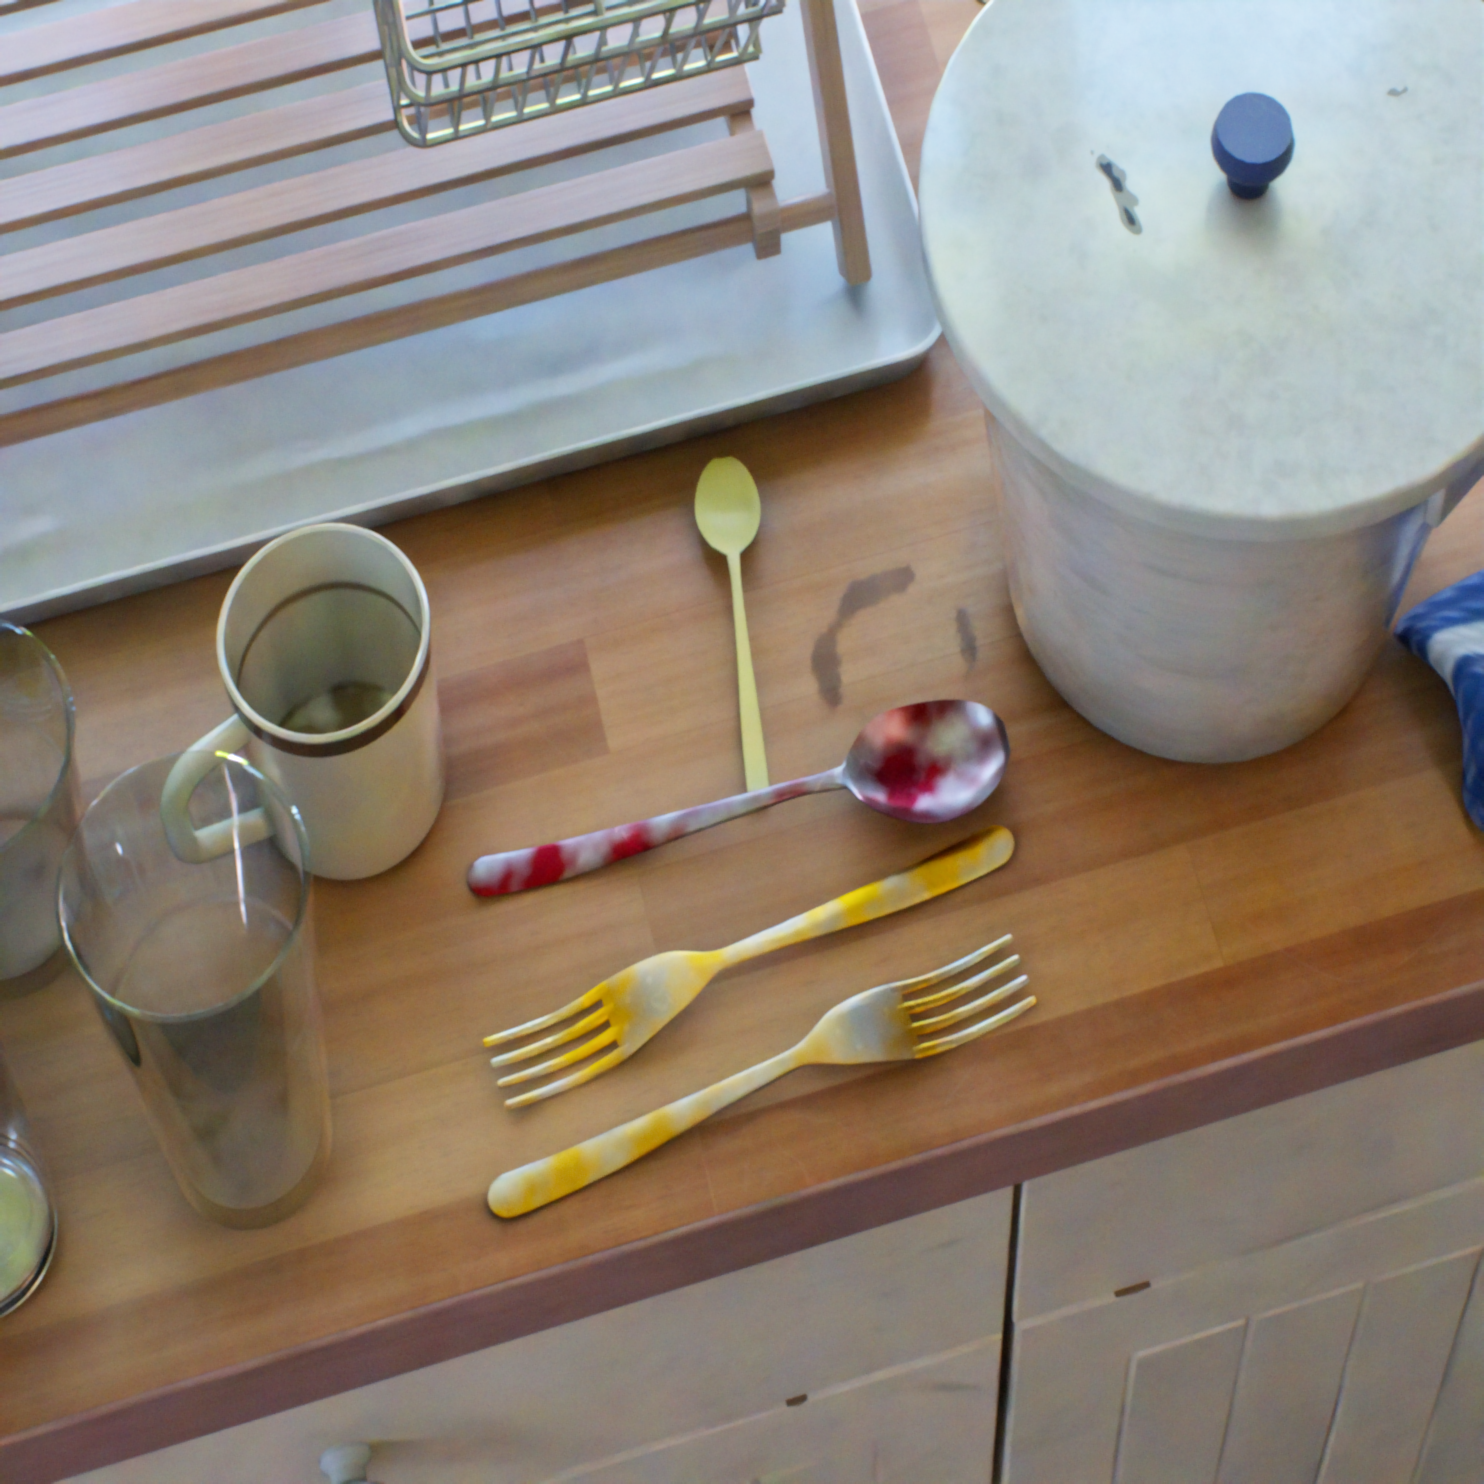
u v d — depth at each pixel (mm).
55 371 1208
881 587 1212
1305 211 1056
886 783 1167
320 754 1099
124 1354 1087
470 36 1130
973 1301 1229
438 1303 1092
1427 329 1036
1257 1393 1365
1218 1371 1338
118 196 1242
